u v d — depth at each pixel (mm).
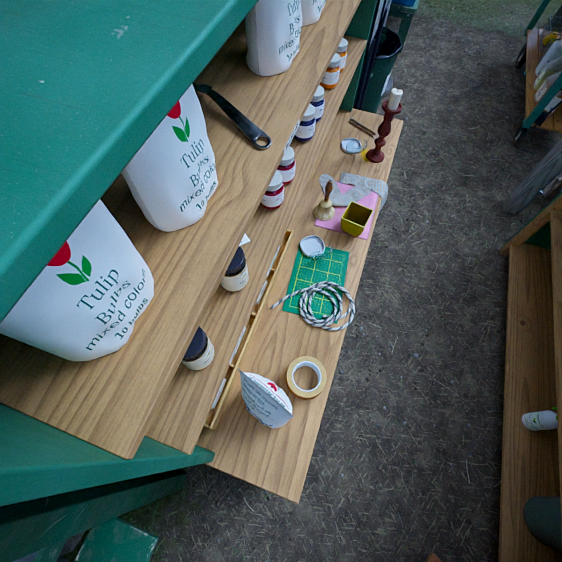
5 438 247
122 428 354
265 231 820
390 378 1752
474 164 2510
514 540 1343
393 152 1387
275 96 626
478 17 3537
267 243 803
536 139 2656
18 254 135
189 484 1509
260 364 962
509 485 1432
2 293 133
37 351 391
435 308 1947
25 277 141
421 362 1796
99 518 792
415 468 1559
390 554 1407
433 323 1903
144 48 201
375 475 1542
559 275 1539
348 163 1351
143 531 873
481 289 2012
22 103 174
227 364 665
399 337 1859
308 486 1516
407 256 2113
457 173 2463
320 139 979
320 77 666
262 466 841
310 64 676
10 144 160
